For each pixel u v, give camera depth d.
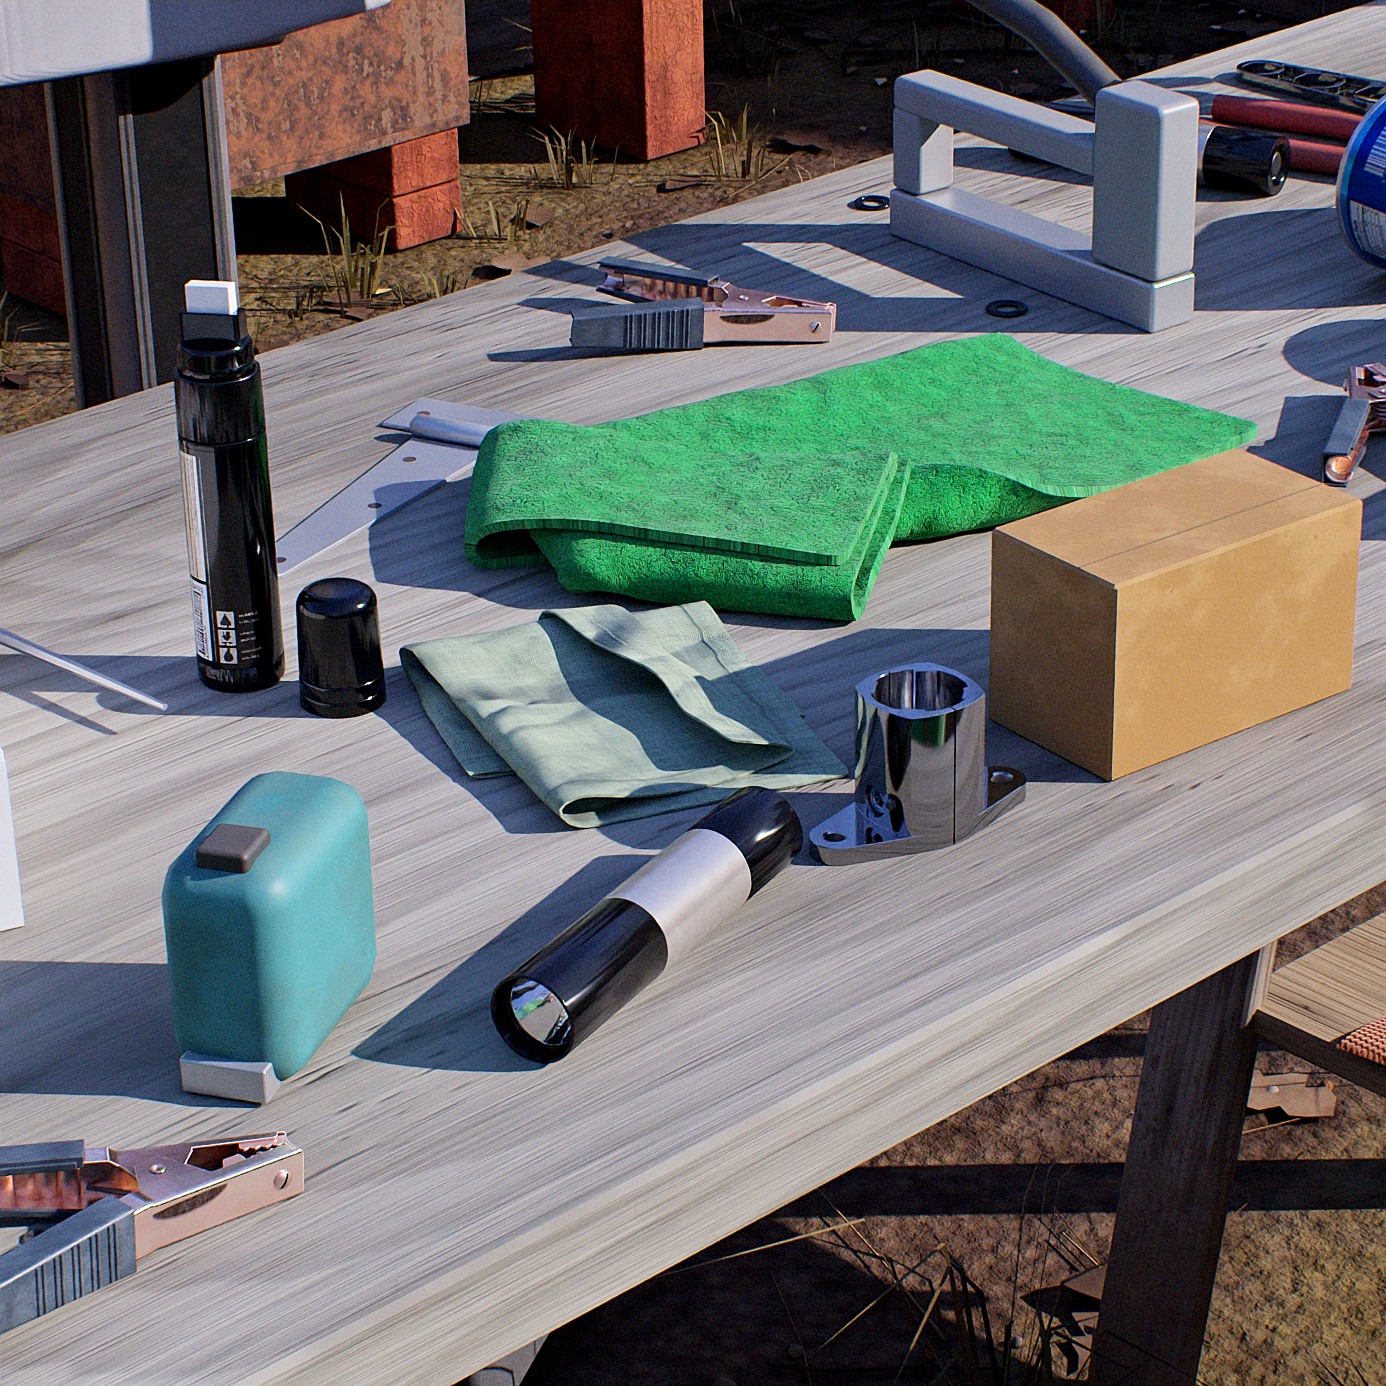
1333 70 1.909
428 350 1.577
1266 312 1.596
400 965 1.115
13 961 1.122
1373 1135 2.412
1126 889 1.147
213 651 1.278
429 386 1.539
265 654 1.281
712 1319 2.247
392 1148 1.025
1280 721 1.247
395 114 3.915
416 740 1.249
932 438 1.455
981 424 1.467
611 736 1.235
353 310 3.823
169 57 1.822
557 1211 0.996
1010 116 1.610
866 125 4.357
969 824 1.176
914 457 1.438
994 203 1.664
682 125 4.260
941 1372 2.086
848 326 1.592
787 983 1.100
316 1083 1.056
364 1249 0.982
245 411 1.242
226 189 2.160
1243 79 1.890
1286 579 1.227
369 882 1.081
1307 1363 2.195
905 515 1.374
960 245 1.657
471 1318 0.980
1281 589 1.227
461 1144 1.026
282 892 1.026
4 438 1.498
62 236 2.216
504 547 1.379
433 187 3.991
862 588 1.332
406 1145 1.027
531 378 1.545
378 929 1.135
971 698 1.161
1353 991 2.067
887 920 1.133
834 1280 2.280
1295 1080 2.463
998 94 1.635
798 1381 2.190
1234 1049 2.055
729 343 1.576
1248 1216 2.334
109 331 2.177
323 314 3.825
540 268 1.666
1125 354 1.555
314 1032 1.053
